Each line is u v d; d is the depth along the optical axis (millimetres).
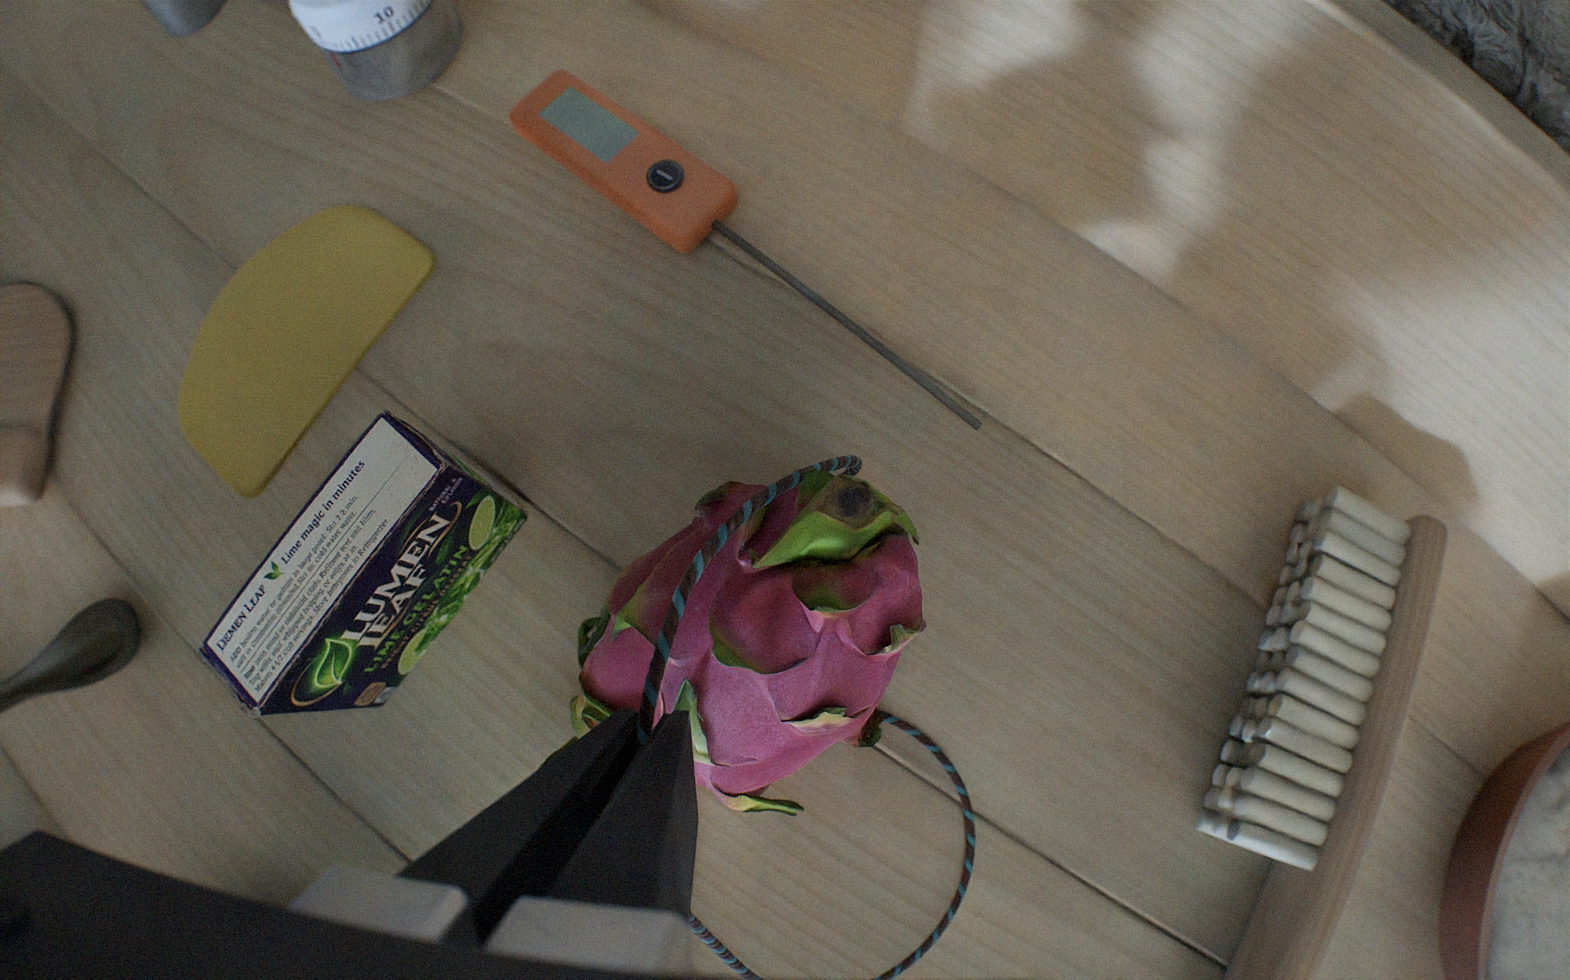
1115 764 240
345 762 242
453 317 278
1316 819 214
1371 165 172
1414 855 228
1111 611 252
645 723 134
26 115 317
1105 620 251
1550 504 211
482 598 255
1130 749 241
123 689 247
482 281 282
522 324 277
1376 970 218
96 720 244
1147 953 225
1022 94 237
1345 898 193
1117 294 278
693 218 269
